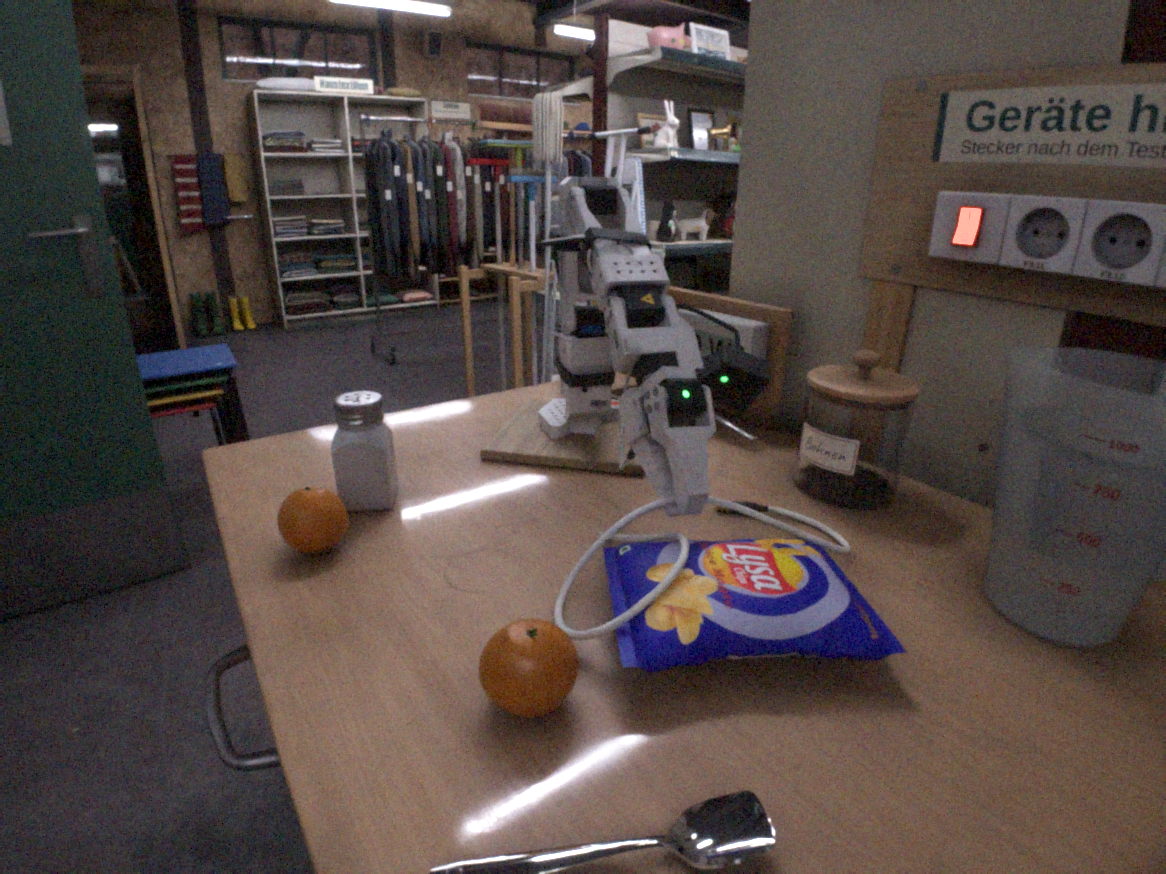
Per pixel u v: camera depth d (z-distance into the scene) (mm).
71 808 1075
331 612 389
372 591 412
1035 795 259
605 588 419
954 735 296
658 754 291
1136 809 246
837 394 499
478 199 4182
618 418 697
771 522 425
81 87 1355
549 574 434
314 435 677
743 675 341
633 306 452
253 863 1015
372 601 401
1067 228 436
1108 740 285
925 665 345
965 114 499
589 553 419
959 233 485
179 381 2019
